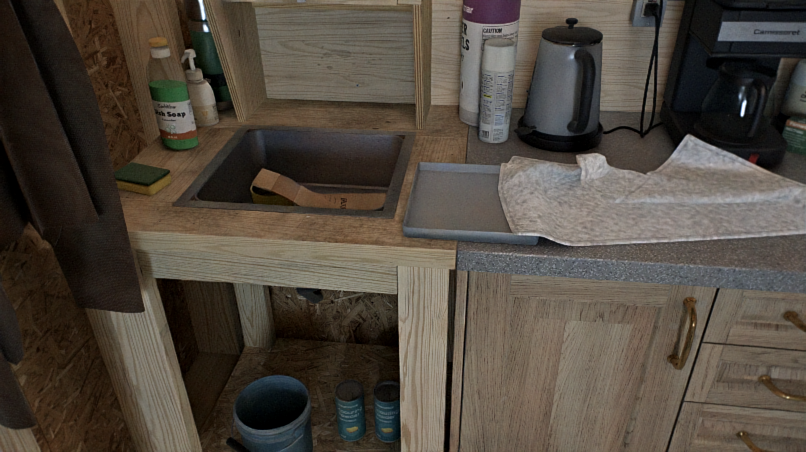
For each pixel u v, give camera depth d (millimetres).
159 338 1237
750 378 1114
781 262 963
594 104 1275
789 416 1148
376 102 1540
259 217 1087
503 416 1252
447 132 1385
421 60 1268
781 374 1105
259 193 1285
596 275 989
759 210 1084
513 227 1025
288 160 1435
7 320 812
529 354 1148
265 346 1952
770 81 1165
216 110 1418
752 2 1073
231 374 1860
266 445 1480
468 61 1347
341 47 1483
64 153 902
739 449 1208
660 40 1388
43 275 1295
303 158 1427
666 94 1382
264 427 1666
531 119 1313
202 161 1273
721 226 1042
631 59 1417
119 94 1525
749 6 1076
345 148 1401
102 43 1448
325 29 1465
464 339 1228
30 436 1081
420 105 1350
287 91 1558
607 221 1059
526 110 1332
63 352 1374
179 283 1890
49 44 851
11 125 865
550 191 1147
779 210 1084
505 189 1135
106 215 994
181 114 1266
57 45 850
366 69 1503
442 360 1177
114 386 1567
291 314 1968
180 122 1274
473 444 1294
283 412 1663
